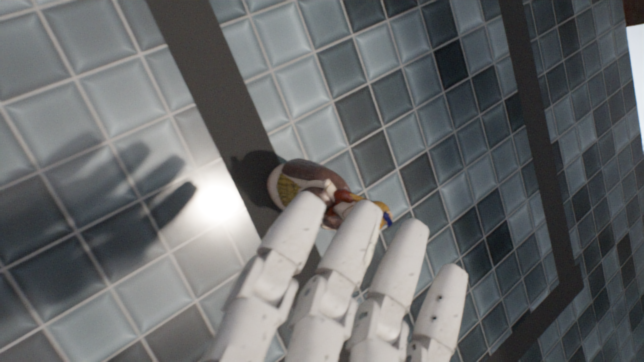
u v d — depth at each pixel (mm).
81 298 226
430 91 345
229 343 104
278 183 261
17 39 204
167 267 248
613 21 484
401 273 147
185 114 247
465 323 390
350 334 127
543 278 450
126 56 229
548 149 436
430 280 362
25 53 206
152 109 237
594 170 487
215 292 264
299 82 283
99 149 225
